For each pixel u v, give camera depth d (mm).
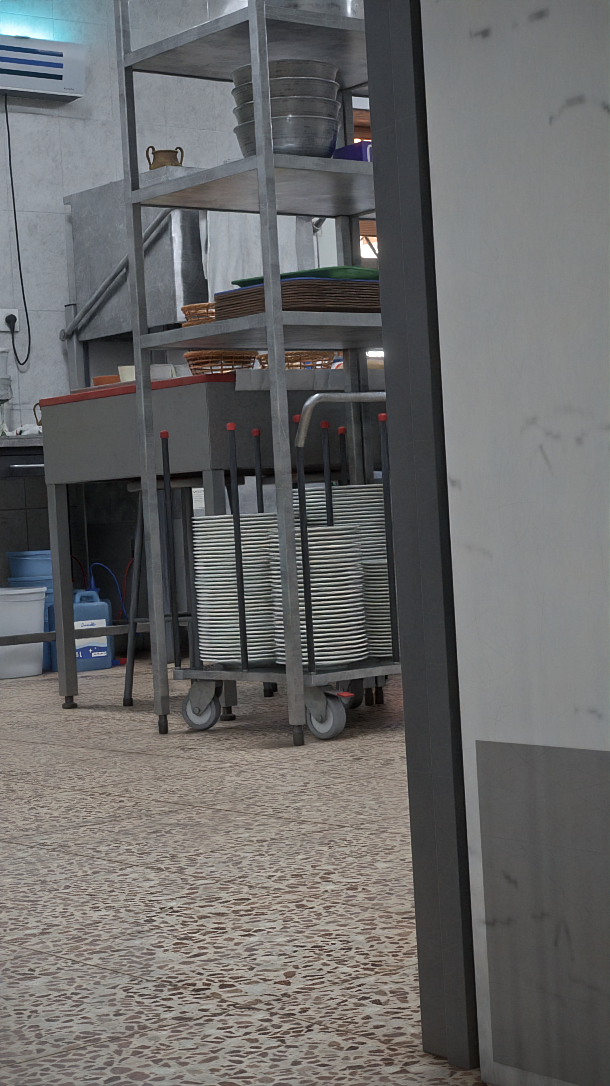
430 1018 1804
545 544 1583
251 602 4579
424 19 1666
